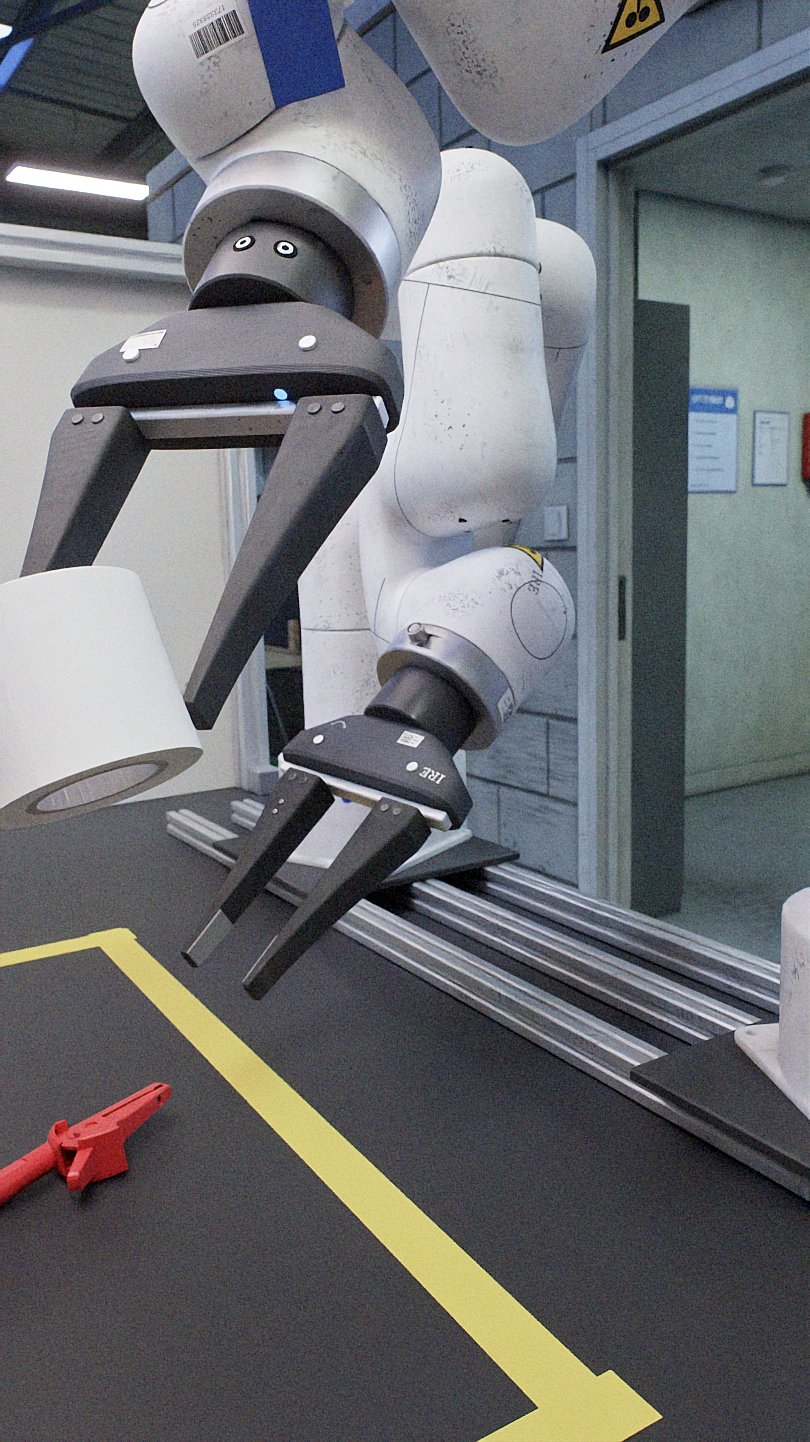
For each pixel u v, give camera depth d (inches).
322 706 32.52
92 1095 21.35
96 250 41.72
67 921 31.43
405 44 127.58
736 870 151.29
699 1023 22.39
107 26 338.38
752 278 188.35
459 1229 16.88
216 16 14.27
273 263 14.45
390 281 15.49
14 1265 16.35
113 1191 18.14
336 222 14.69
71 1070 22.41
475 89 16.13
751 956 25.25
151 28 14.76
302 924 20.12
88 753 10.32
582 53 15.61
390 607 25.37
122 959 28.37
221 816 43.15
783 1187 17.72
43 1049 23.39
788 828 171.88
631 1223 16.90
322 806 22.81
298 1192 17.96
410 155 16.09
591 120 104.21
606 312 106.29
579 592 111.76
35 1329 14.99
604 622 110.82
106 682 10.59
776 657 203.07
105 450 14.11
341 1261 16.21
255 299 14.58
